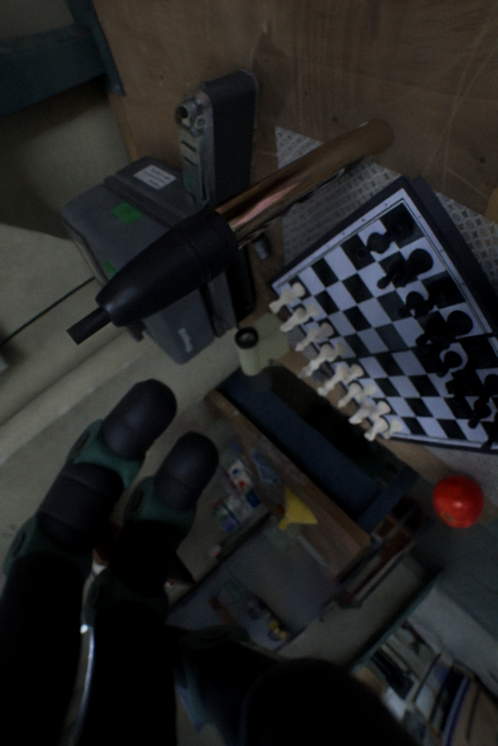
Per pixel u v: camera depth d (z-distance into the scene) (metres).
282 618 2.418
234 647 0.063
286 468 0.966
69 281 0.682
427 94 0.204
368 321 0.362
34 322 0.680
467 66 0.186
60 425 0.765
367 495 0.945
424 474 0.532
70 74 0.428
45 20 0.442
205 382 1.038
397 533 2.729
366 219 0.283
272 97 0.299
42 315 0.631
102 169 0.597
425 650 6.062
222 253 0.196
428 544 2.988
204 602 2.531
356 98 0.243
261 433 1.025
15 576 0.058
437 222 0.237
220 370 1.054
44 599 0.055
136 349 0.811
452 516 0.412
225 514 1.675
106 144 0.573
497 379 0.276
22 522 0.852
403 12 0.195
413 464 0.539
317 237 0.383
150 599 0.073
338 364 0.460
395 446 0.546
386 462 2.618
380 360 0.388
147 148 0.530
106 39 0.415
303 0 0.227
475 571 2.572
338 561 1.252
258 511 2.626
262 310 0.592
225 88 0.283
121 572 0.073
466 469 0.440
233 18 0.270
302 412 2.011
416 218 0.248
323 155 0.221
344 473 0.981
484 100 0.188
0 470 0.715
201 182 0.348
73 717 2.790
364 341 0.388
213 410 1.202
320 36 0.229
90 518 0.073
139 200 0.464
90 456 0.077
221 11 0.275
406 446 0.521
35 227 0.579
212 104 0.283
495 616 2.825
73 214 0.469
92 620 0.068
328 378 0.570
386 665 6.684
